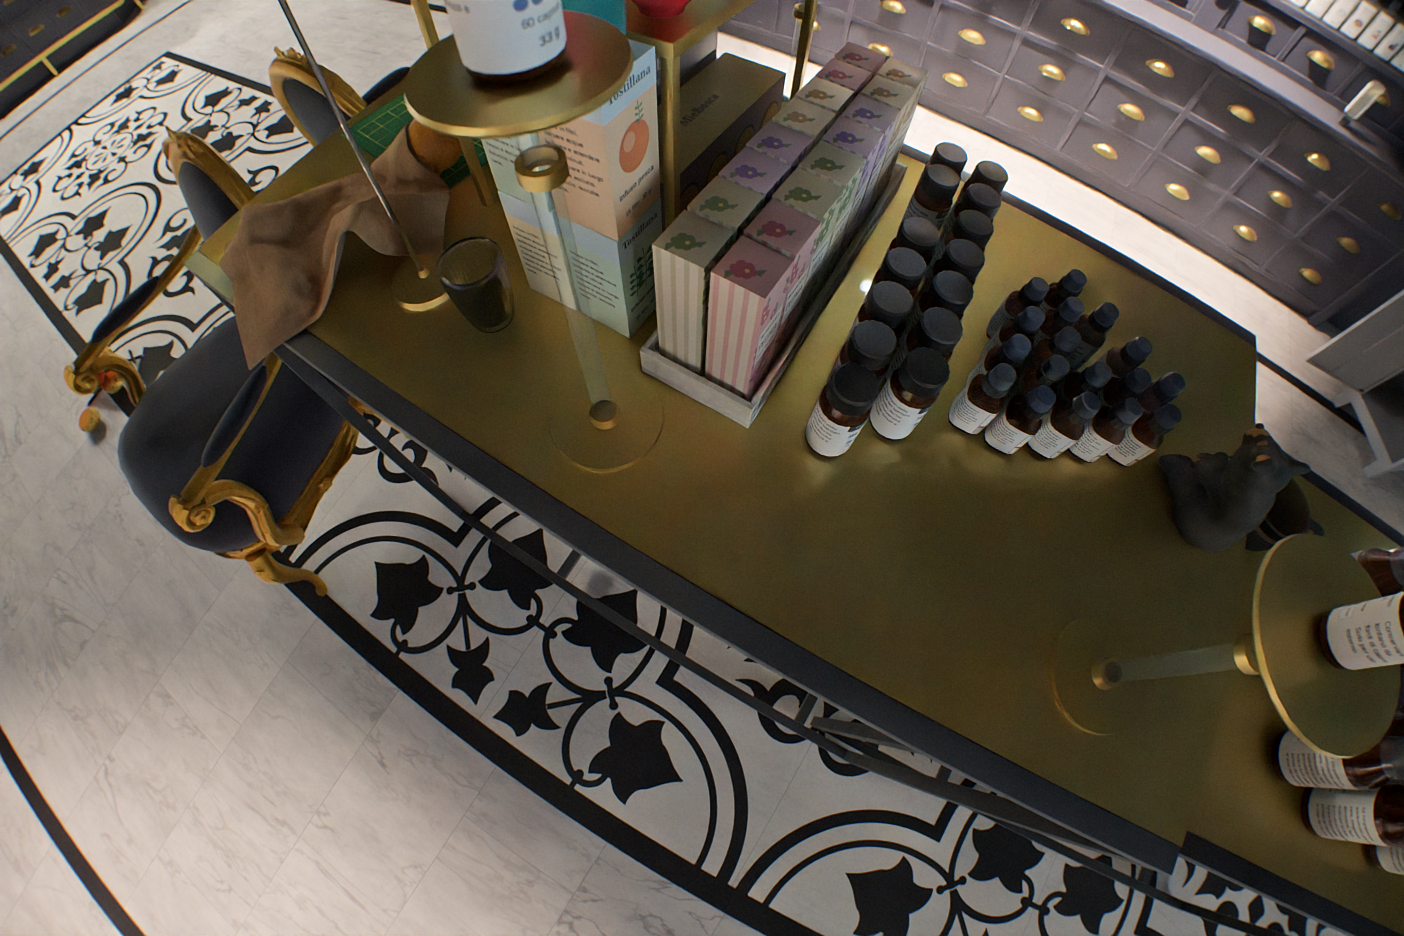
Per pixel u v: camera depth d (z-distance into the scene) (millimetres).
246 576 1428
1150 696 407
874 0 2121
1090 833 362
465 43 179
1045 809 372
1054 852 1206
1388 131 1438
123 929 985
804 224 393
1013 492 483
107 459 1551
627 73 202
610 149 344
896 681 414
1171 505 482
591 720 1334
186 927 1017
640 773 1286
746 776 1292
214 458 889
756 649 422
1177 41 1579
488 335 532
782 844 1224
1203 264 2125
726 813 1253
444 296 543
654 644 1365
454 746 1287
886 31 2208
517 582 1471
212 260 572
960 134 2363
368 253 575
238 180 823
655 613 1454
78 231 2023
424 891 1133
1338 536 586
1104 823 365
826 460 490
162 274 1059
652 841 1219
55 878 1006
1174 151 1909
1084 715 396
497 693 1349
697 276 382
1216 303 2028
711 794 1271
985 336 554
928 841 1227
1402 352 1506
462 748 1286
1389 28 1228
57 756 1148
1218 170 1849
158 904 1030
